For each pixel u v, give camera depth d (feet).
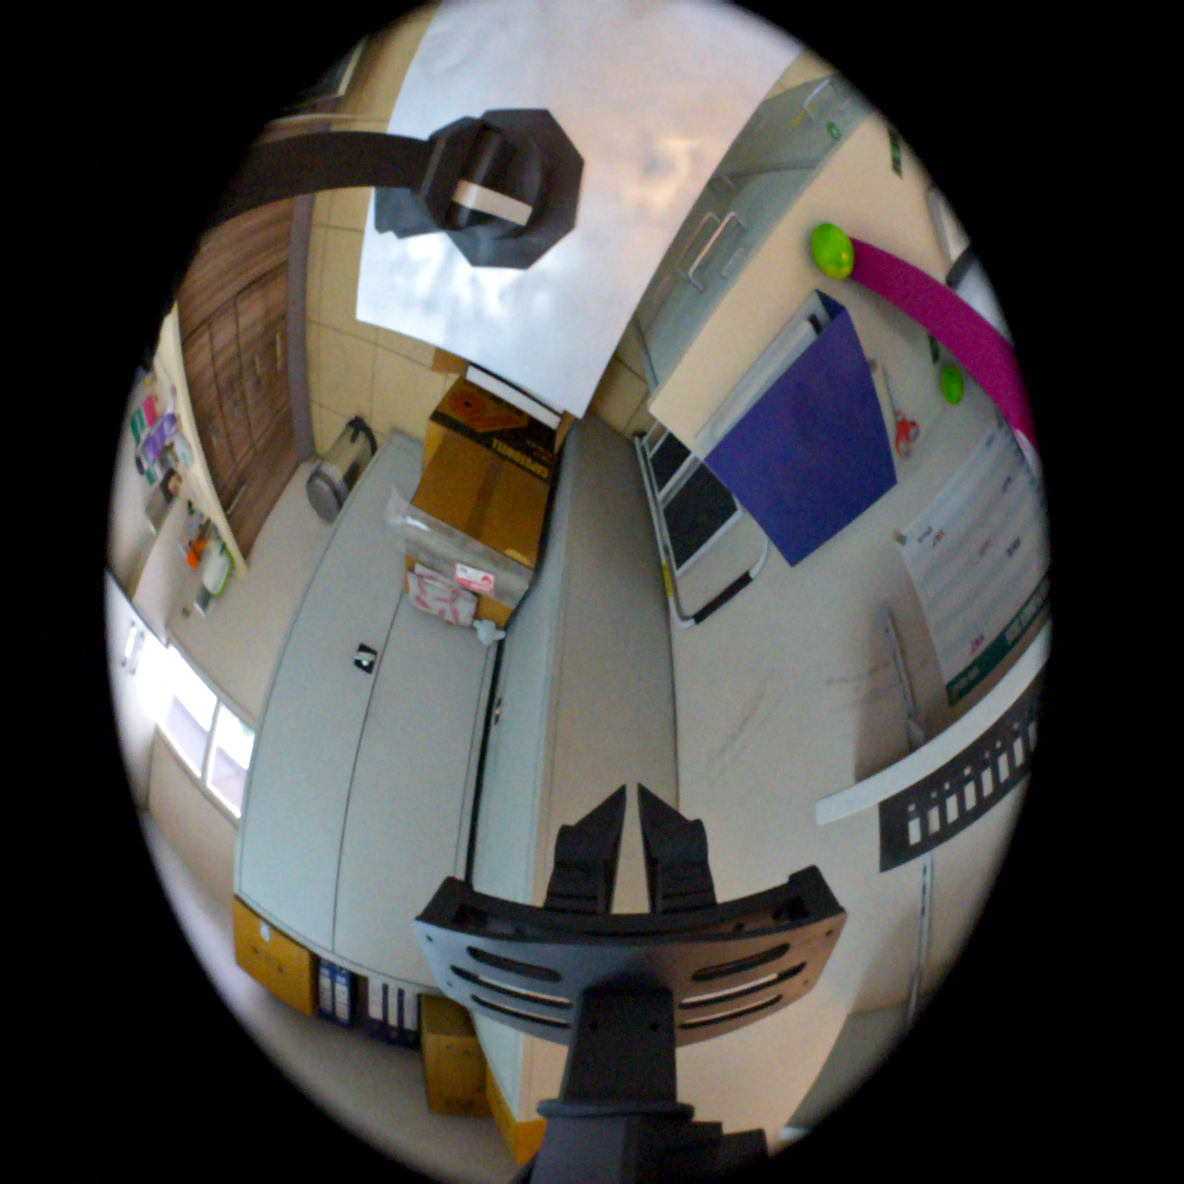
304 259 1.952
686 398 1.258
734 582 2.467
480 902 0.254
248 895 0.901
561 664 2.335
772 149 0.654
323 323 2.922
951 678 0.618
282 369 2.755
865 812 0.941
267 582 3.387
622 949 0.169
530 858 1.650
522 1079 0.743
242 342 1.502
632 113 0.502
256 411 2.423
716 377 1.158
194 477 1.428
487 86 0.383
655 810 0.410
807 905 0.166
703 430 1.349
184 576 1.862
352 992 1.388
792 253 0.668
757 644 2.148
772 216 0.692
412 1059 1.184
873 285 0.461
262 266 1.193
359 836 2.215
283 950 0.890
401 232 0.808
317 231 1.778
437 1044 1.124
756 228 0.800
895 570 1.131
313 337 3.025
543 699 2.241
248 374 1.911
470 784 3.216
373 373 3.791
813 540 1.466
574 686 2.311
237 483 2.438
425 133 0.489
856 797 0.578
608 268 1.029
